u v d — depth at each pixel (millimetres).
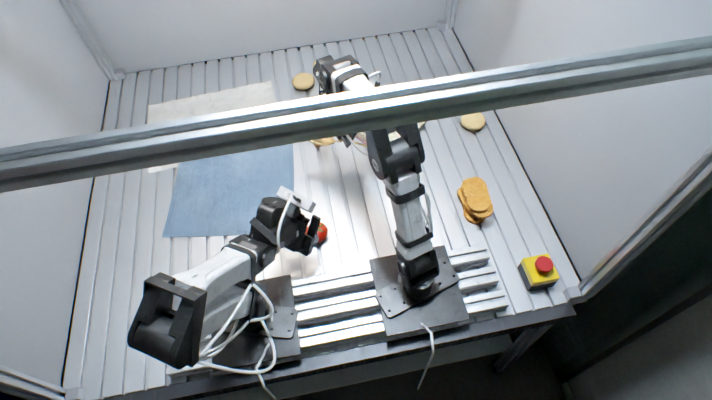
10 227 954
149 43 1540
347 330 1045
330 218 1267
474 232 1216
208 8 1479
